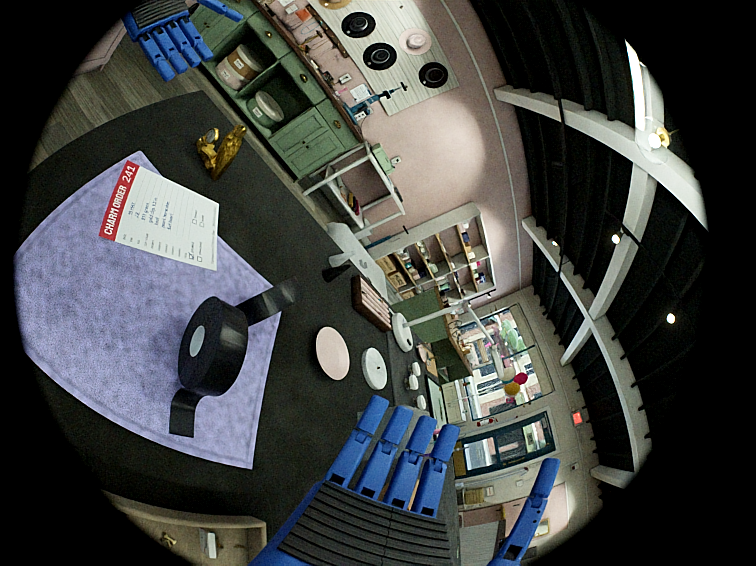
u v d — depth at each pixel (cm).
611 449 141.5
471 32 164.3
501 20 122.2
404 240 366.6
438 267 424.1
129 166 16.4
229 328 15.3
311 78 172.5
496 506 231.8
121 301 13.4
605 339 179.7
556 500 169.7
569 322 306.3
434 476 11.0
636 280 123.8
